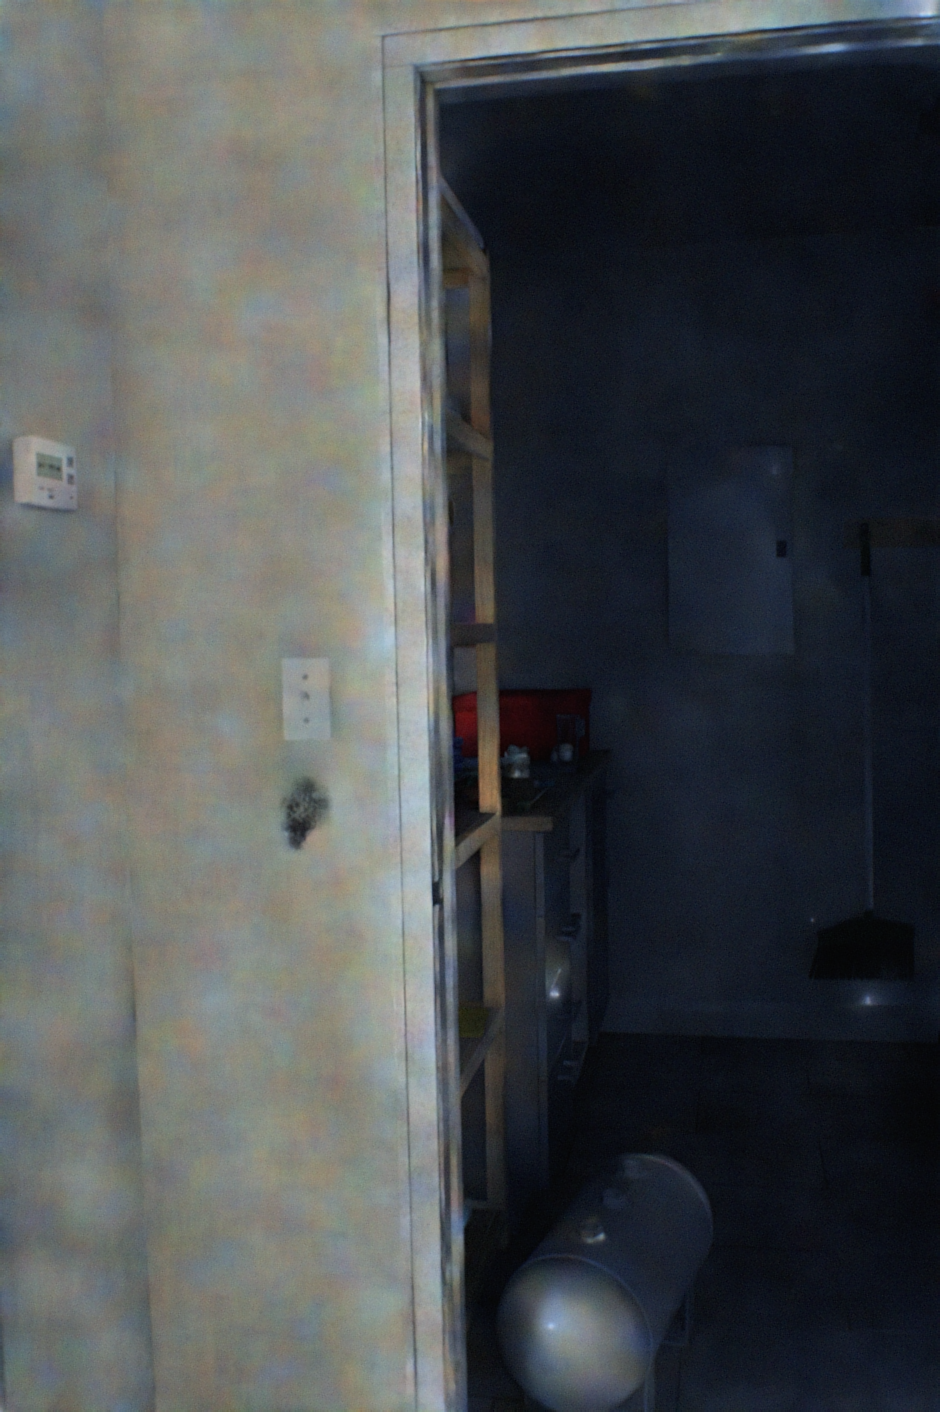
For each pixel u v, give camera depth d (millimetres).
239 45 1780
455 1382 1887
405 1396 1847
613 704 4059
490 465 2578
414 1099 1818
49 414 1676
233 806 1855
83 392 1766
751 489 3838
